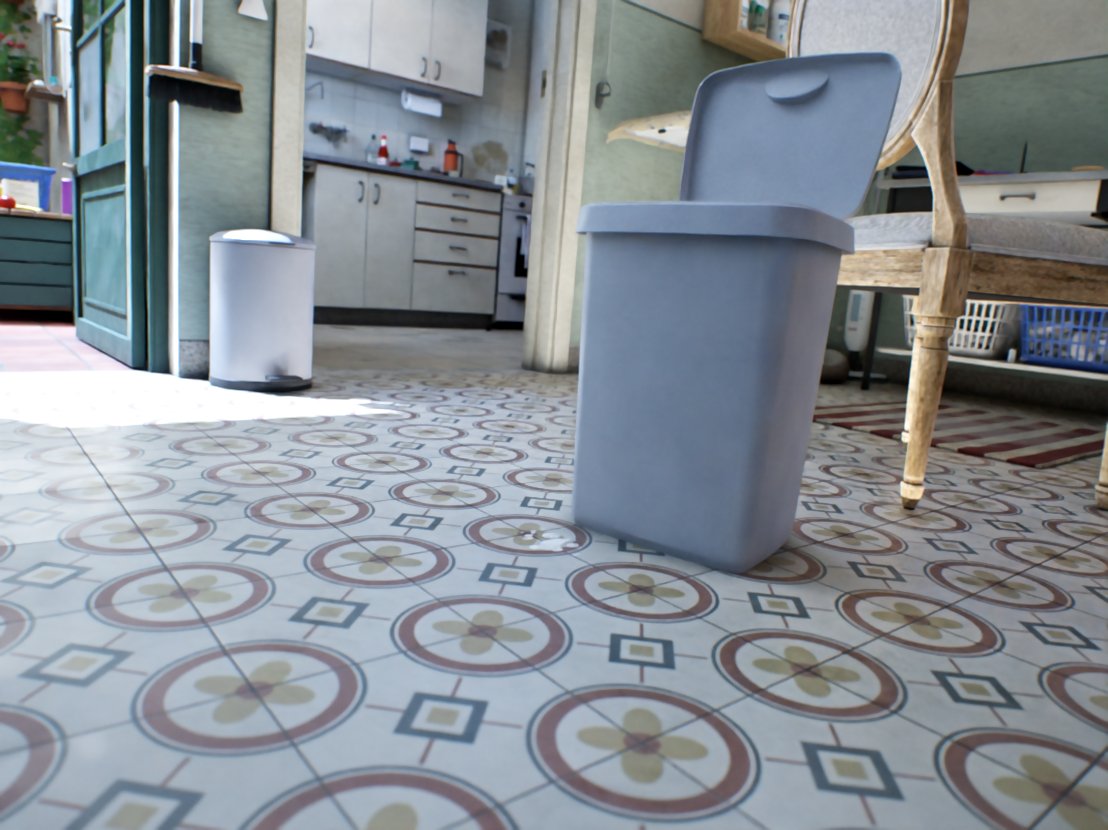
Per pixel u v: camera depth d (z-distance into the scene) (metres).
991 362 2.684
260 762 0.476
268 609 0.690
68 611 0.653
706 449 0.873
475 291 4.799
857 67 1.005
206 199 1.937
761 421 0.839
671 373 0.888
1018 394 3.046
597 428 0.969
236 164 1.966
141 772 0.456
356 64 4.347
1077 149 2.842
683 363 0.878
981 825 0.467
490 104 5.272
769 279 0.810
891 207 2.898
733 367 0.843
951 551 1.019
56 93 3.353
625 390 0.932
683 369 0.878
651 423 0.913
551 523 1.009
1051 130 2.907
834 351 3.322
